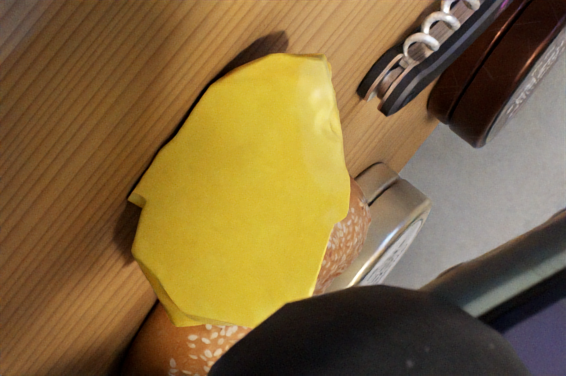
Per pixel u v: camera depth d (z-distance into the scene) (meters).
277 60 0.232
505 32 0.433
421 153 0.541
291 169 0.230
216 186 0.233
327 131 0.229
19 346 0.244
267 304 0.232
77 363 0.290
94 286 0.260
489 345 0.066
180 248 0.235
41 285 0.231
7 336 0.233
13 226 0.199
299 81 0.229
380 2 0.302
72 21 0.167
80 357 0.289
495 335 0.068
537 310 0.070
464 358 0.064
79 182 0.211
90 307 0.268
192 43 0.212
